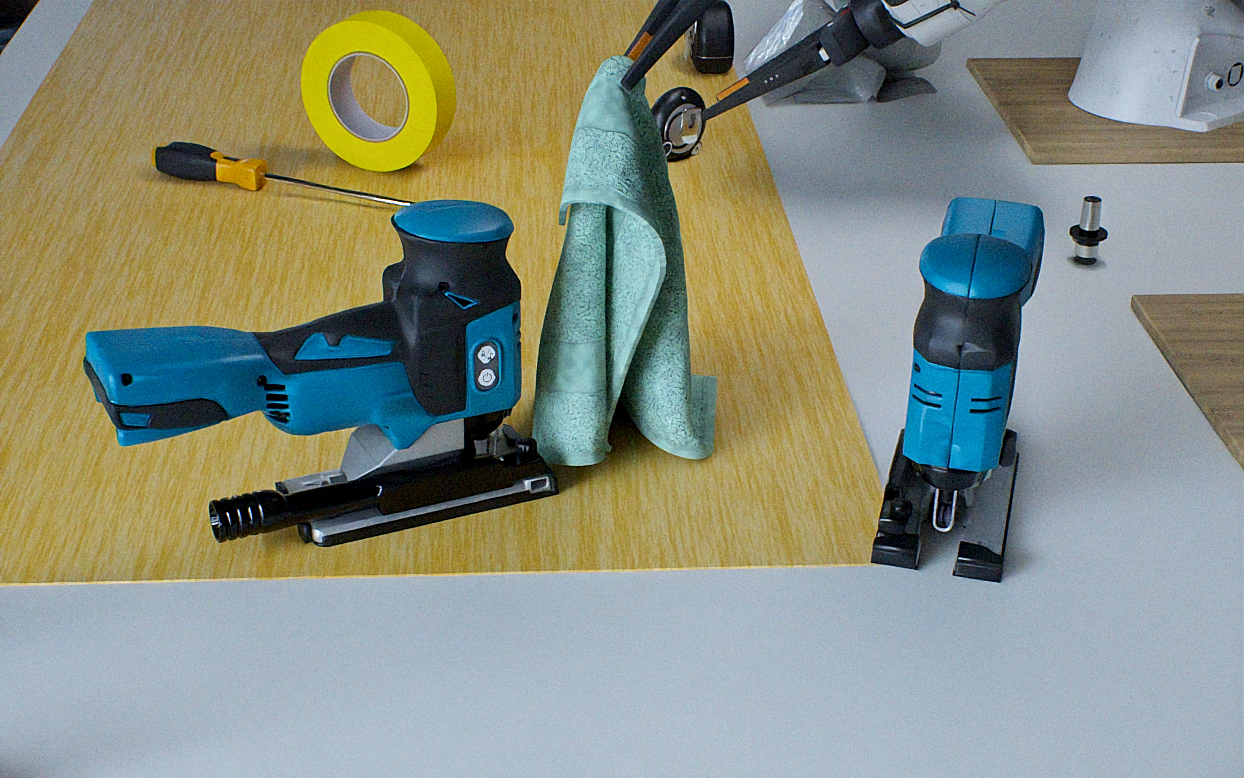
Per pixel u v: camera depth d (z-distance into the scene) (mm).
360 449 1236
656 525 1236
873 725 1059
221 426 1341
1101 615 1157
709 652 1117
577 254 1245
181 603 1151
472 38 2130
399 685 1083
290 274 1567
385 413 1195
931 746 1044
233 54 2065
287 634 1125
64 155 1794
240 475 1282
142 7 2210
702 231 1661
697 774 1019
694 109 1789
